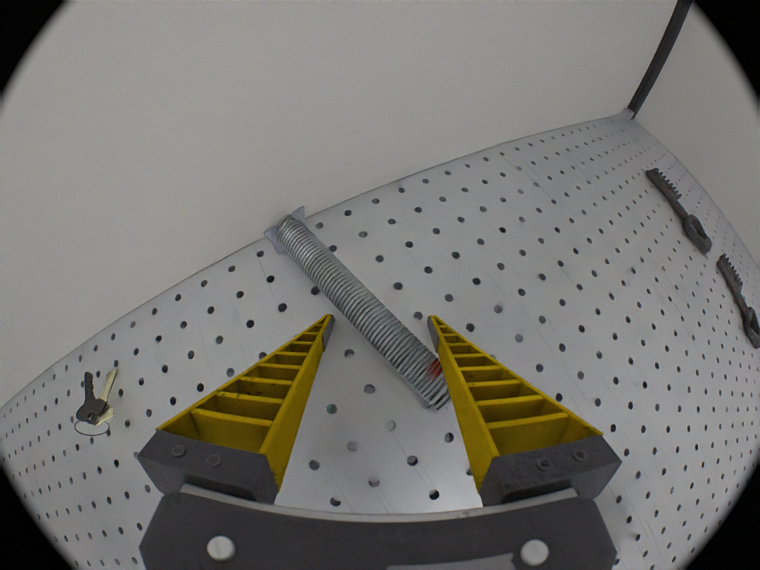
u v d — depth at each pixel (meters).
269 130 0.145
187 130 0.116
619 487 0.122
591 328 0.179
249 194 0.173
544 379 0.164
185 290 0.193
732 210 0.239
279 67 0.116
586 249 0.212
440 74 0.167
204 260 0.195
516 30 0.152
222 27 0.084
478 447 0.075
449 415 0.156
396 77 0.155
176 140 0.116
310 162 0.180
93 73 0.062
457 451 0.146
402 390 0.163
